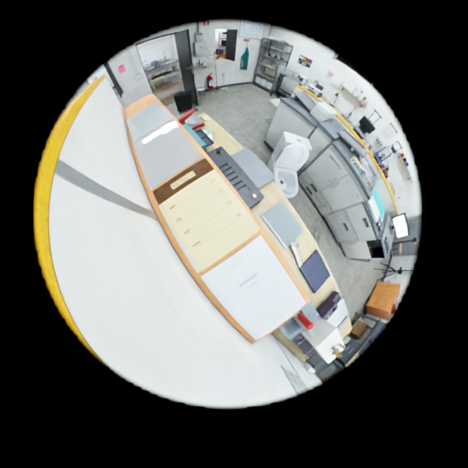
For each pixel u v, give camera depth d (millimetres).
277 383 113
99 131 170
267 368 174
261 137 2124
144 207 299
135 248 169
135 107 496
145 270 160
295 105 1088
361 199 953
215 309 289
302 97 1049
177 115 2231
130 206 221
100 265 84
